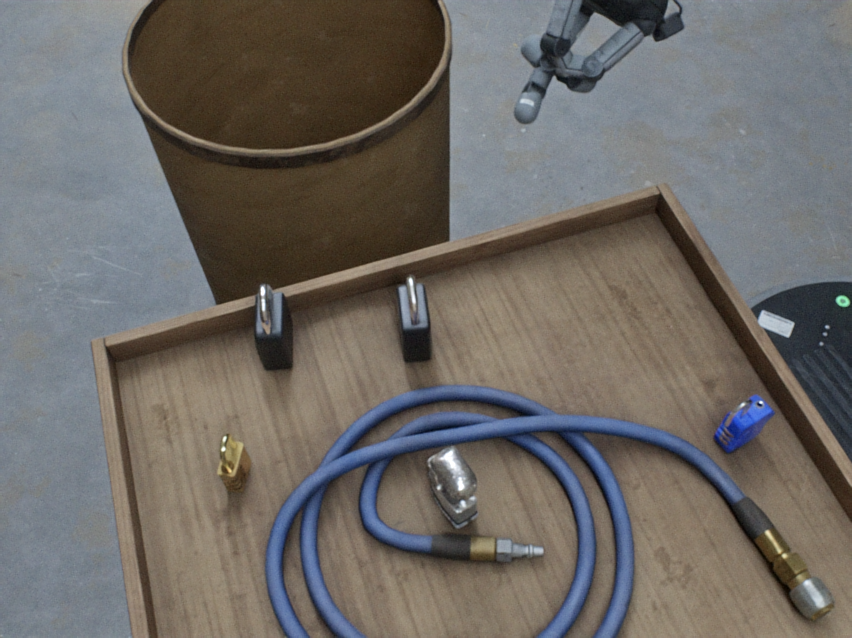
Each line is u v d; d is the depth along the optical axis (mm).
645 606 659
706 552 681
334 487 719
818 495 704
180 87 1392
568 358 781
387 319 809
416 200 1278
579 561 669
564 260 842
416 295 721
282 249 1246
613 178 1917
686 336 791
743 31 2175
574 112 2034
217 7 1371
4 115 2079
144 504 715
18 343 1720
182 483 725
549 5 2252
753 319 763
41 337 1726
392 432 745
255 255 1272
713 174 1916
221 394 770
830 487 705
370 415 740
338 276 801
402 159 1183
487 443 737
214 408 763
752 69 2098
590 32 2189
